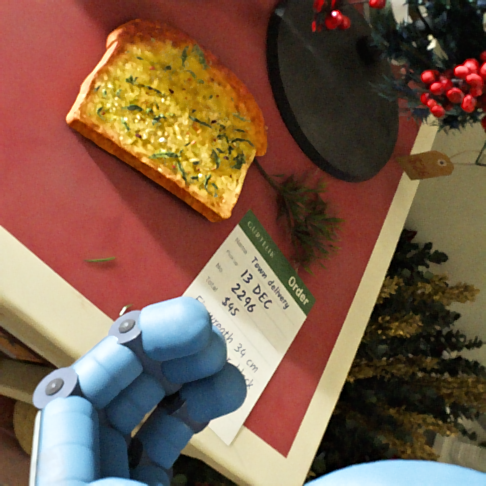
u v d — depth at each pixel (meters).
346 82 0.466
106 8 0.333
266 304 0.394
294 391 0.404
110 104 0.312
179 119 0.339
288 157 0.429
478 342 1.003
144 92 0.326
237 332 0.373
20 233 0.283
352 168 0.466
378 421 0.858
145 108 0.325
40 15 0.303
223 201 0.350
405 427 0.842
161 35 0.340
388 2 0.517
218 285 0.367
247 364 0.376
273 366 0.392
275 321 0.398
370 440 0.824
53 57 0.306
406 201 0.539
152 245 0.337
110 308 0.313
